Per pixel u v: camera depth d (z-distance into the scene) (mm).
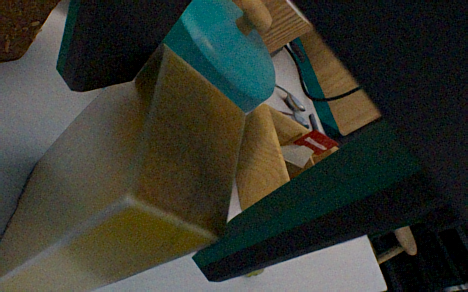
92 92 208
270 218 56
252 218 68
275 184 250
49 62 194
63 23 217
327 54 588
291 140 334
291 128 318
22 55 178
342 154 64
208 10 179
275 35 280
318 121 547
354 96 533
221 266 72
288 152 276
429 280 2071
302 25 273
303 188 60
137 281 171
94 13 63
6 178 146
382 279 428
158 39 84
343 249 380
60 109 185
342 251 376
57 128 178
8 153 152
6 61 172
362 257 412
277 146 261
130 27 72
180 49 170
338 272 344
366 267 406
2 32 150
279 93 469
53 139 173
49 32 204
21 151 157
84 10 64
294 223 53
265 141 269
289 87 516
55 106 183
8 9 140
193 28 166
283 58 567
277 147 260
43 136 169
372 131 65
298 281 281
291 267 283
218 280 76
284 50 596
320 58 596
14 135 158
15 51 171
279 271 267
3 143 152
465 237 1980
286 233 55
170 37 172
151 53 88
